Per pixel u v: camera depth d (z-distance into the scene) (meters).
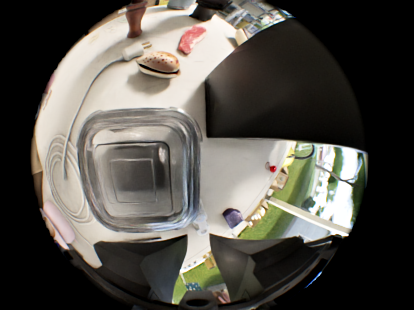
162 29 0.089
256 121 0.071
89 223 0.085
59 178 0.056
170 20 0.083
